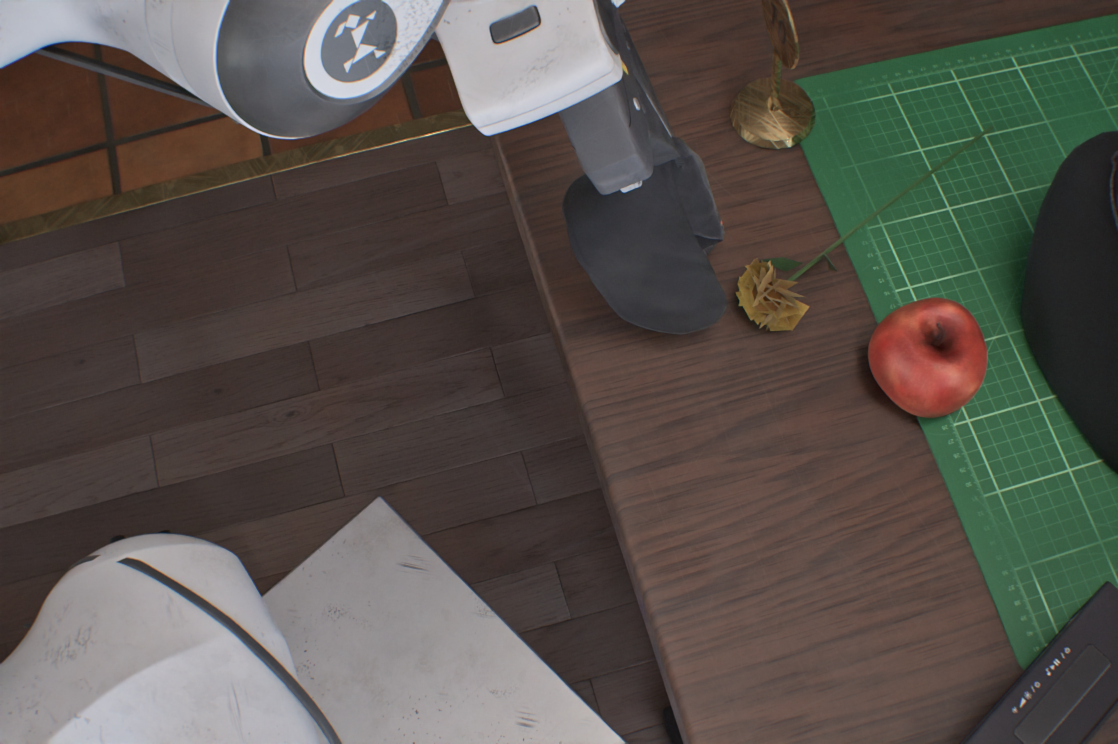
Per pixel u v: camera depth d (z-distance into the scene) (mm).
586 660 1620
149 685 559
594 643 1628
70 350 1784
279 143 1923
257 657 599
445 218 1871
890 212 988
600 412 923
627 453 911
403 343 1791
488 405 1756
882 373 894
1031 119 1025
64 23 570
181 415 1746
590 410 923
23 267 1836
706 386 931
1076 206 831
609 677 1611
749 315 944
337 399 1757
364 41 520
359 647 976
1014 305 957
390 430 1740
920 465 909
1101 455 903
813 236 982
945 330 887
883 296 959
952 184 999
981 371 884
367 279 1831
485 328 1802
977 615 866
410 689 964
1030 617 862
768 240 980
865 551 883
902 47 1055
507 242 1856
